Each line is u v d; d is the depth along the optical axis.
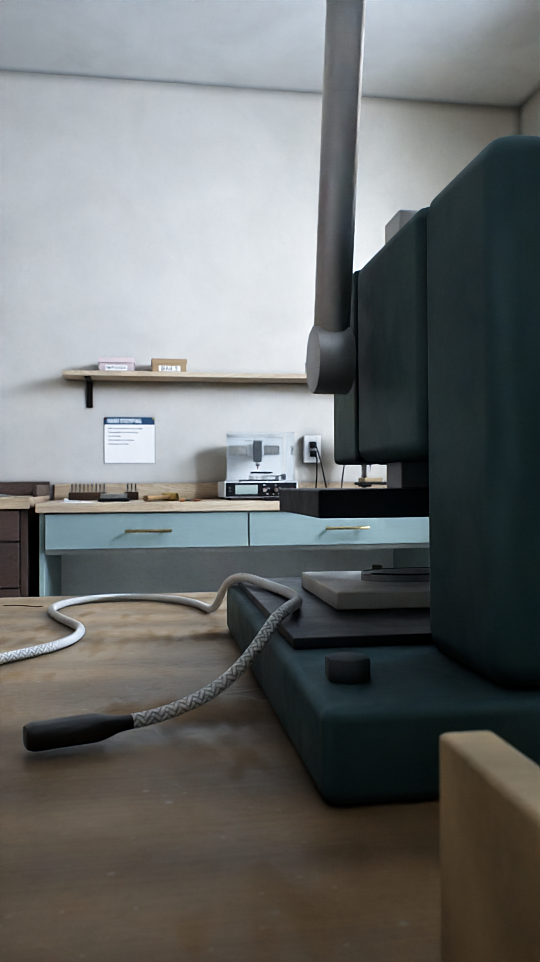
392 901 0.160
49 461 3.422
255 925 0.152
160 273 3.506
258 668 0.326
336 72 0.318
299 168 3.609
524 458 0.219
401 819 0.199
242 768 0.235
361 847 0.184
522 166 0.220
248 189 3.572
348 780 0.205
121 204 3.483
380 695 0.218
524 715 0.213
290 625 0.304
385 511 0.332
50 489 3.421
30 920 0.154
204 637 0.437
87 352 3.452
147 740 0.262
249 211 3.571
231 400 3.548
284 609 0.312
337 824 0.196
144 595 0.574
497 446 0.221
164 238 3.510
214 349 3.539
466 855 0.100
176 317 3.514
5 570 2.824
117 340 3.473
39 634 0.448
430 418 0.268
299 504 0.369
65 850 0.183
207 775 0.230
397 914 0.155
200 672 0.356
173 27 3.097
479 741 0.106
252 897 0.162
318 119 3.626
